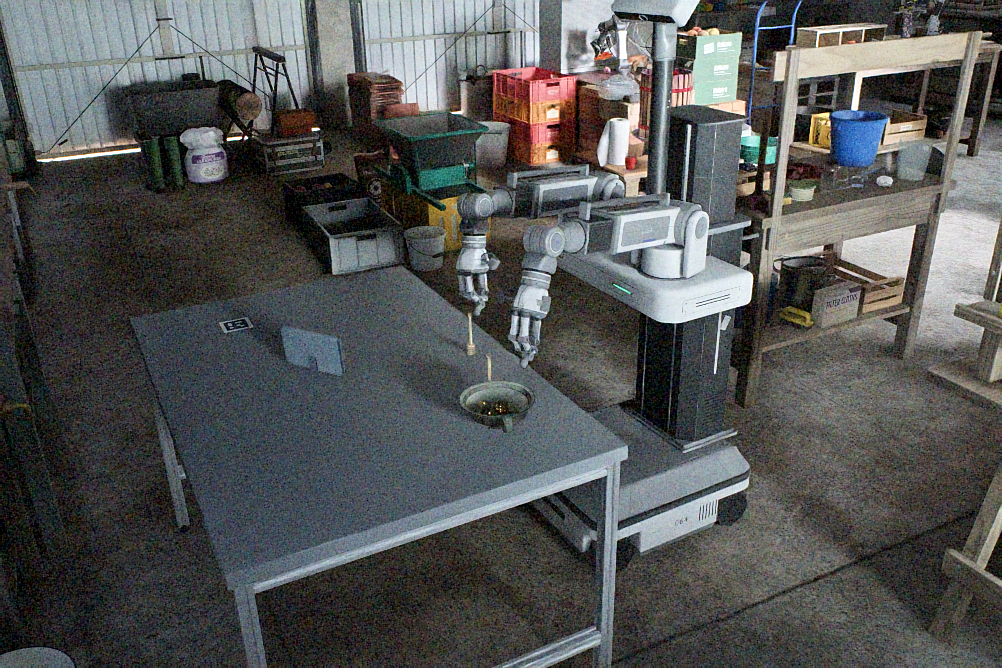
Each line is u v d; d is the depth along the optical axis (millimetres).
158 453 3103
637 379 2697
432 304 2466
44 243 5221
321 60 7708
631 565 2516
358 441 1819
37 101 6946
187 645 2269
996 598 2086
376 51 8005
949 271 4526
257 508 1616
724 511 2619
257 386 2046
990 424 3168
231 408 1955
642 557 2546
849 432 3138
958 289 4308
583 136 6586
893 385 3444
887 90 8612
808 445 3067
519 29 8498
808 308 3502
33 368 3146
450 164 5010
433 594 2423
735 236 2358
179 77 7343
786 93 2795
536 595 2411
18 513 2402
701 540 2610
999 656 2181
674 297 2115
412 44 8131
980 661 2168
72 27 6867
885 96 8647
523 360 1826
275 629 2314
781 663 2175
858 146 3486
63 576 2521
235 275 4678
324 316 2405
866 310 3483
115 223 5550
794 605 2357
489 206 2091
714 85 6327
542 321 4061
